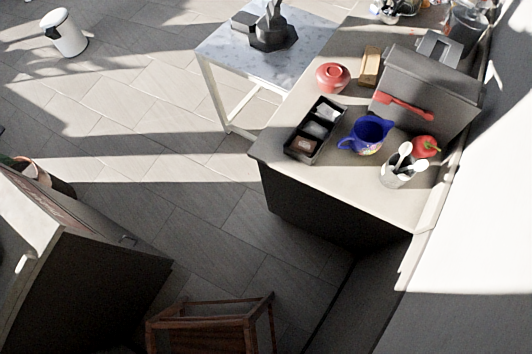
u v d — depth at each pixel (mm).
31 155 2018
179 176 1932
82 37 2299
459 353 368
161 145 2013
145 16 2495
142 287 1415
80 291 936
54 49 2419
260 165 1069
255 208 1852
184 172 1941
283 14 1335
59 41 2133
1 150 2045
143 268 1333
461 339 387
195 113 2094
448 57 921
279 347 1568
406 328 594
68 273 839
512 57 732
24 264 632
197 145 2006
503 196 501
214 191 1894
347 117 1017
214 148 1996
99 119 2105
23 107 2188
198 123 2065
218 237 1794
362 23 1180
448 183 825
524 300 306
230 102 2118
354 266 1625
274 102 2111
